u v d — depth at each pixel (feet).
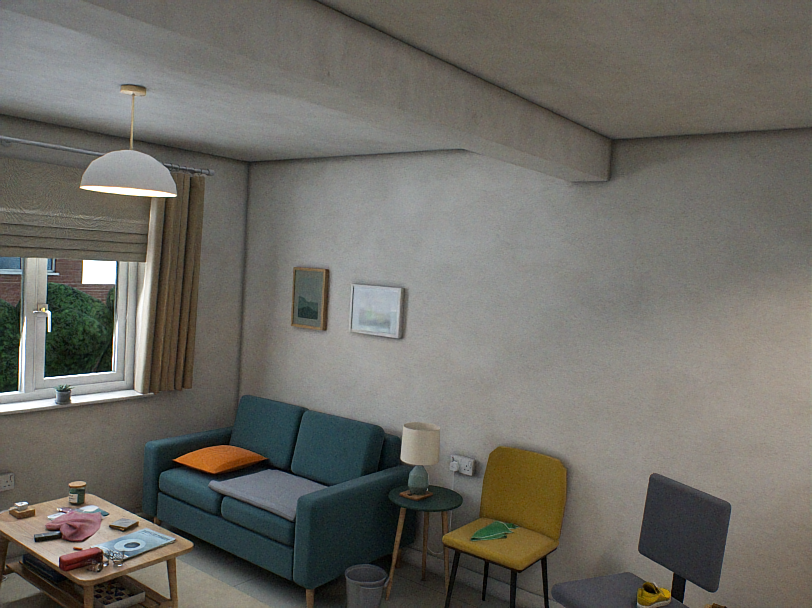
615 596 9.438
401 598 12.321
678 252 10.604
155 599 10.596
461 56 7.246
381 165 14.122
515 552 10.828
